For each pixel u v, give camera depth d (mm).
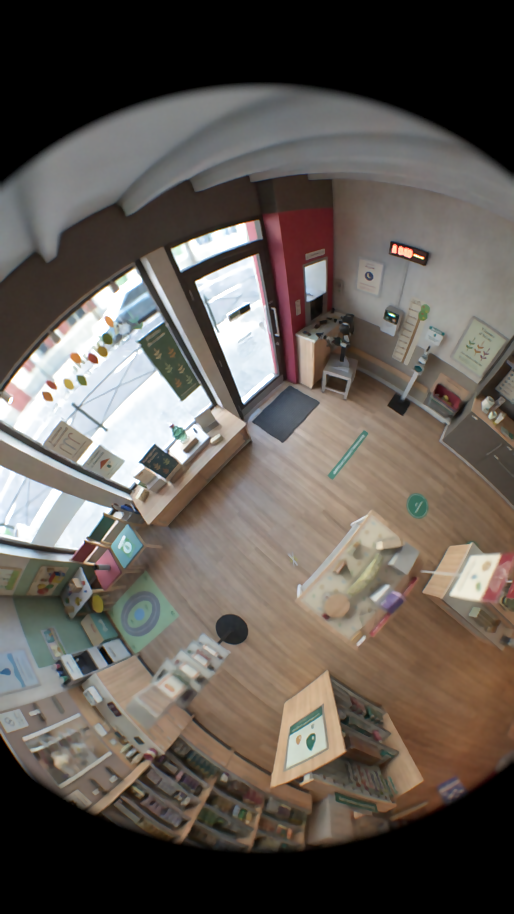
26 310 578
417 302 1604
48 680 874
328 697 1232
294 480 2676
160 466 2164
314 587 1498
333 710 1018
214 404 2708
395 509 2303
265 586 2244
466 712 842
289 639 1952
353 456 2658
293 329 2335
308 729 943
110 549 2282
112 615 2304
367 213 1058
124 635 2166
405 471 2449
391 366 2627
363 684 1541
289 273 1655
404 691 1358
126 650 2009
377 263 1530
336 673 1676
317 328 2386
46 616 1561
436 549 2003
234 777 812
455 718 863
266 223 1183
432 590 1644
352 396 3013
